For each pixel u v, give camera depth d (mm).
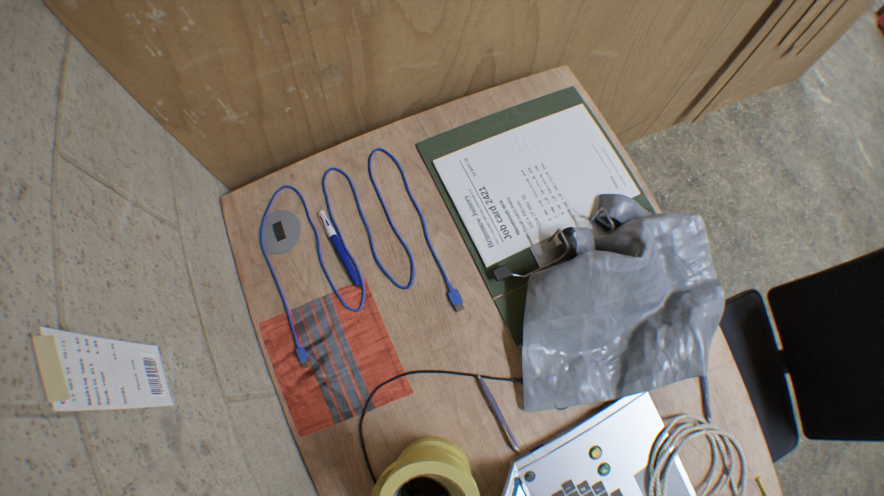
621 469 523
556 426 562
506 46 702
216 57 461
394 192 663
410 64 651
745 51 1108
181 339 387
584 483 518
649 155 1513
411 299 616
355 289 618
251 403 484
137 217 383
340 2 475
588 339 569
